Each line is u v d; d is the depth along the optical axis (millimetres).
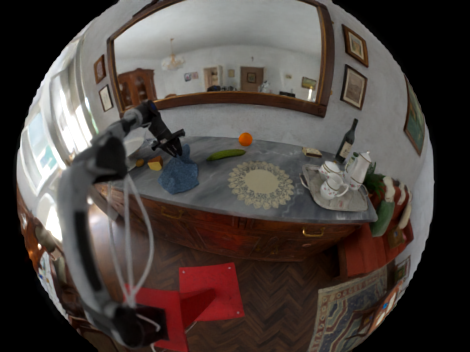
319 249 636
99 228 1157
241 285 852
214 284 858
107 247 990
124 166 161
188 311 243
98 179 159
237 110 624
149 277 855
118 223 1262
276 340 398
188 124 738
